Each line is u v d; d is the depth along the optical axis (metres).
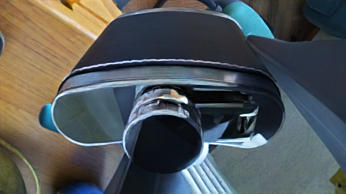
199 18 0.129
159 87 0.076
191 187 0.847
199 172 1.001
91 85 0.077
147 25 0.119
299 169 1.373
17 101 0.285
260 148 1.588
